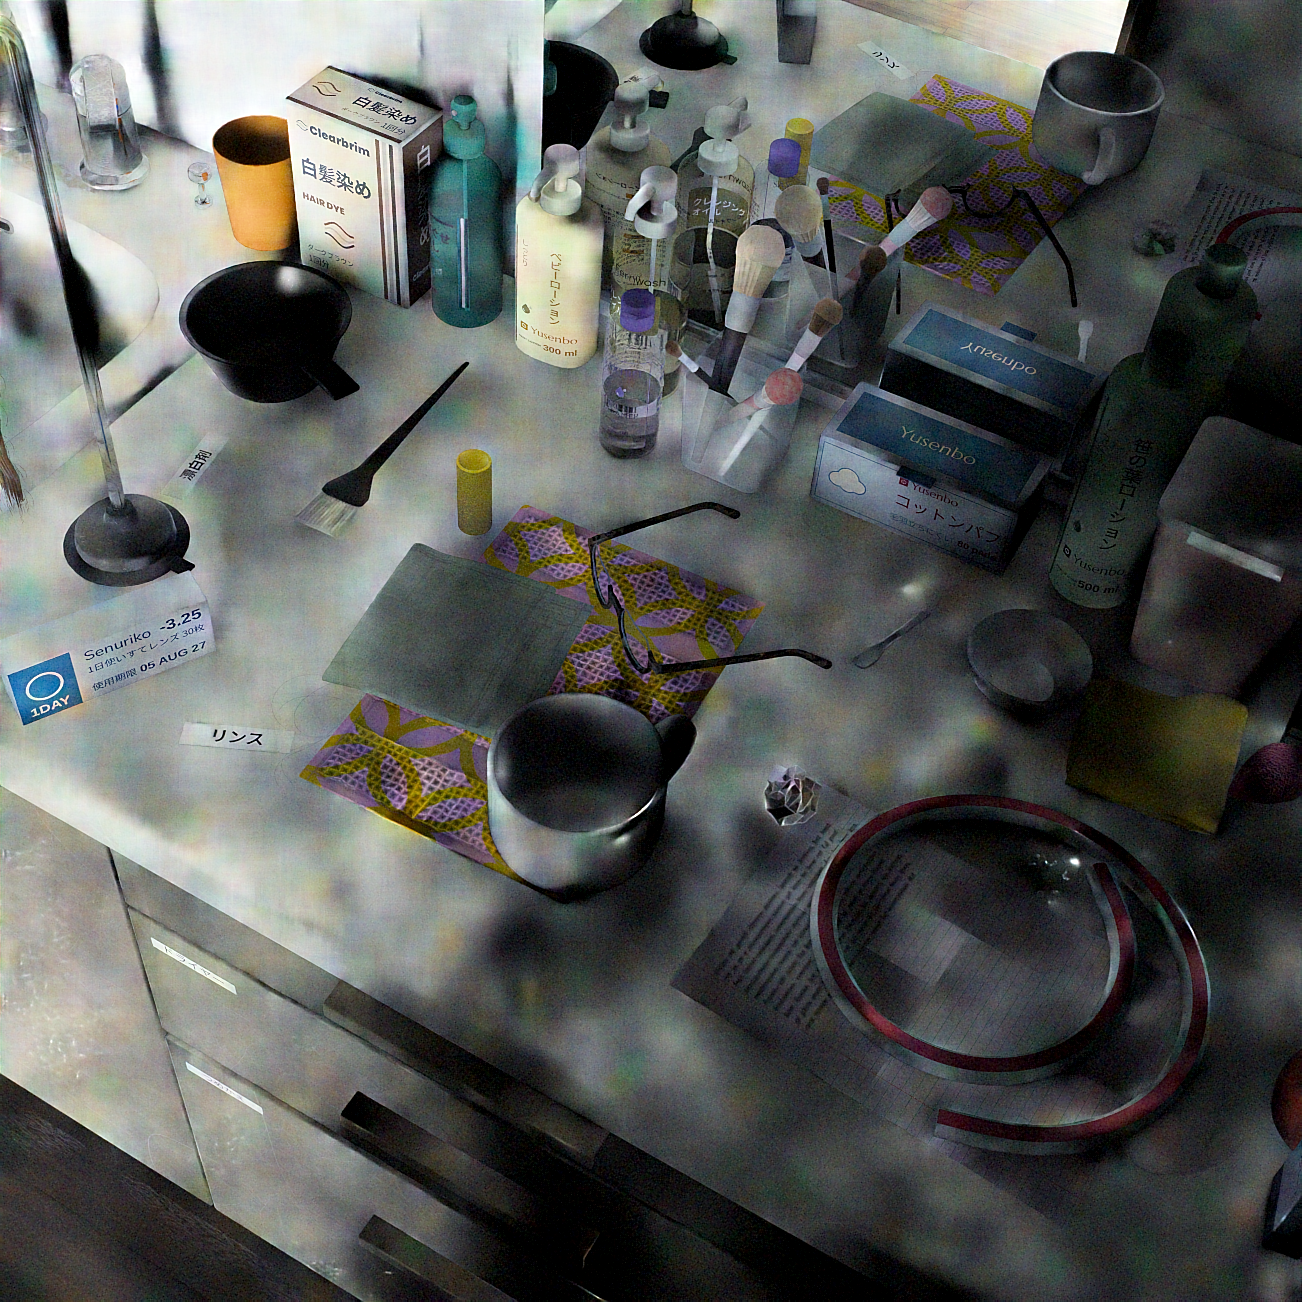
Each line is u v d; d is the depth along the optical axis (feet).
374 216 4.458
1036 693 3.871
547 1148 3.802
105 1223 5.575
